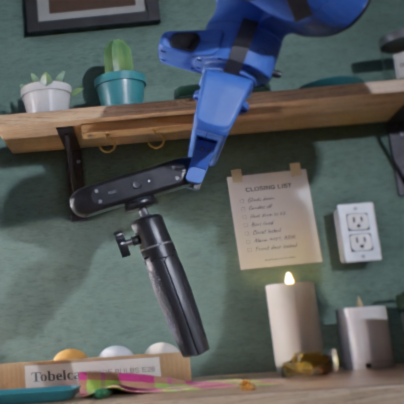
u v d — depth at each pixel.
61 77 1.364
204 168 0.851
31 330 1.395
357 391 0.784
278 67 1.458
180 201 1.421
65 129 1.316
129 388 0.984
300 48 1.462
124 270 1.403
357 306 1.244
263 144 1.430
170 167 0.865
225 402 0.793
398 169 1.394
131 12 1.484
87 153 1.455
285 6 0.790
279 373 1.238
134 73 1.341
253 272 1.383
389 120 1.399
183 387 0.992
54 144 1.418
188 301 0.838
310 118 1.362
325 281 1.369
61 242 1.424
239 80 0.799
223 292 1.380
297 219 1.395
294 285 1.237
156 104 1.274
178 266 0.847
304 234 1.388
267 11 0.816
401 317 1.345
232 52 0.850
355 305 1.356
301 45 1.463
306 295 1.237
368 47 1.451
